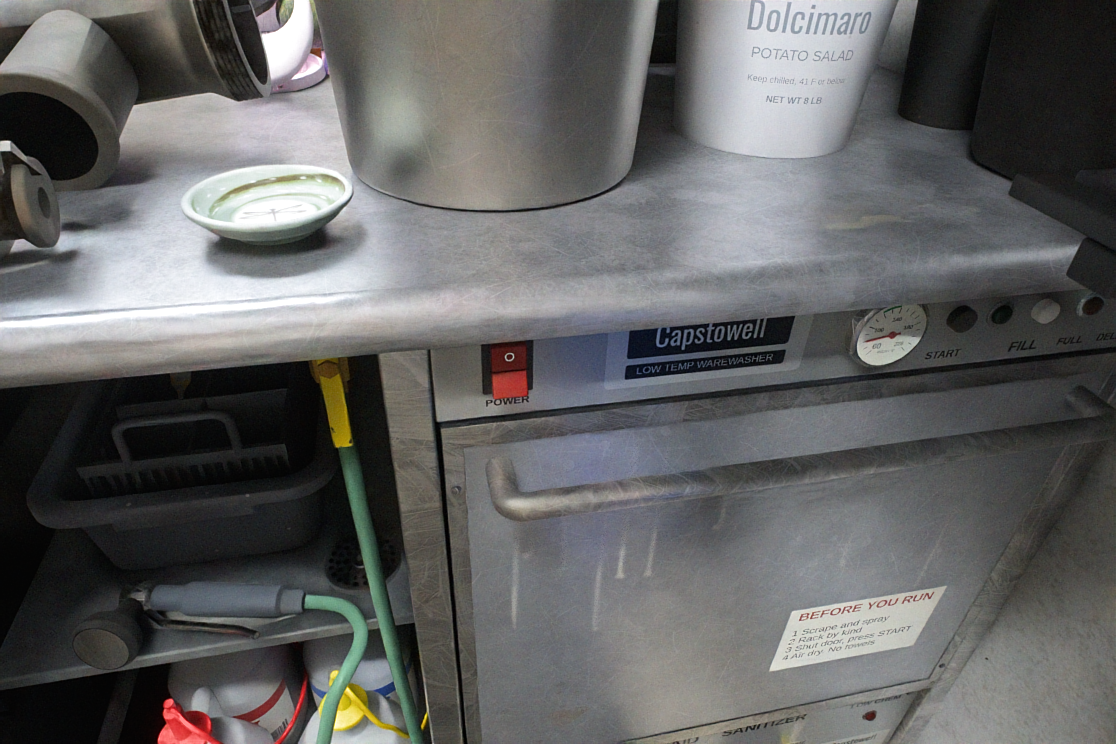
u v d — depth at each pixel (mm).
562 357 440
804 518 589
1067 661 690
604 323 390
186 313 348
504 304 375
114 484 694
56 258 391
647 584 595
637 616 619
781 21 505
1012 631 753
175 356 346
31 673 660
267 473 727
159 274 379
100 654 651
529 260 406
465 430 455
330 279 381
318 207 436
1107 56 442
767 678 734
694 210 474
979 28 591
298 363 839
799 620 680
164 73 519
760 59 524
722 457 524
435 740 665
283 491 686
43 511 652
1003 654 769
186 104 640
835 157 574
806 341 476
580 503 449
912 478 589
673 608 624
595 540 548
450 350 419
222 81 524
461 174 443
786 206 485
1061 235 459
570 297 381
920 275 422
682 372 468
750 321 455
